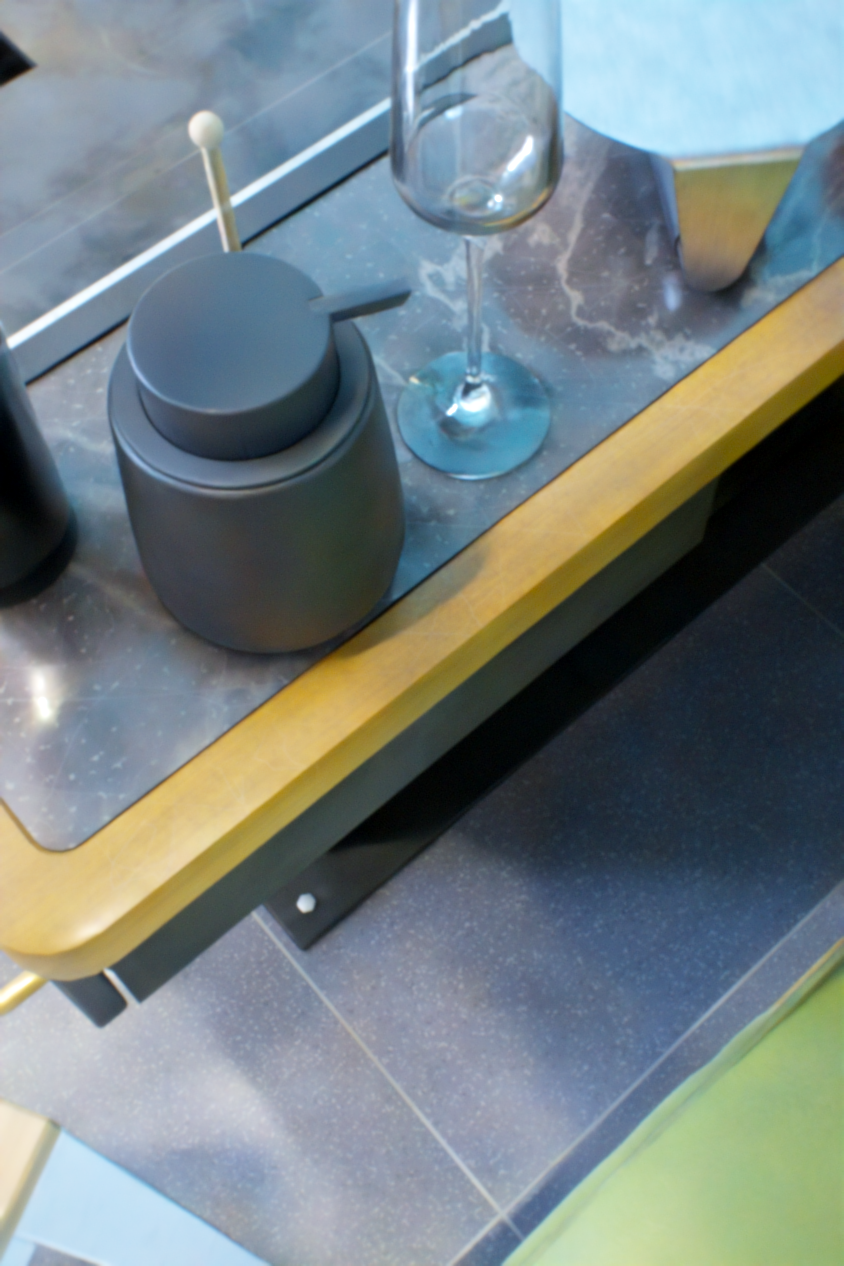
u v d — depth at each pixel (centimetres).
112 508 56.5
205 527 45.1
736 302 60.9
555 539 55.5
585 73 56.3
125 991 122.8
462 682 59.7
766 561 141.7
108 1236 53.1
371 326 60.6
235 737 51.8
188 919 56.5
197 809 50.5
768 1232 73.2
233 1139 117.0
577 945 124.0
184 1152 116.6
